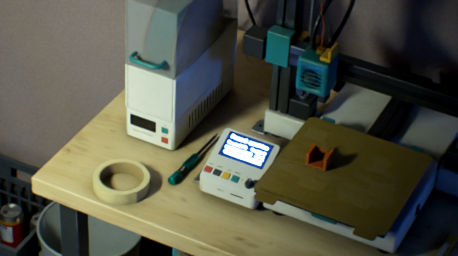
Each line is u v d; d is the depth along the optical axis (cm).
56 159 223.2
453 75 245.1
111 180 219.0
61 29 290.0
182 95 221.8
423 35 243.6
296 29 217.2
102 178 218.7
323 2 203.9
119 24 280.5
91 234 304.2
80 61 292.4
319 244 207.5
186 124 227.7
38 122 310.6
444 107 205.9
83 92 297.3
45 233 293.3
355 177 206.4
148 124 225.7
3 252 290.0
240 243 206.8
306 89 211.0
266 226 210.7
